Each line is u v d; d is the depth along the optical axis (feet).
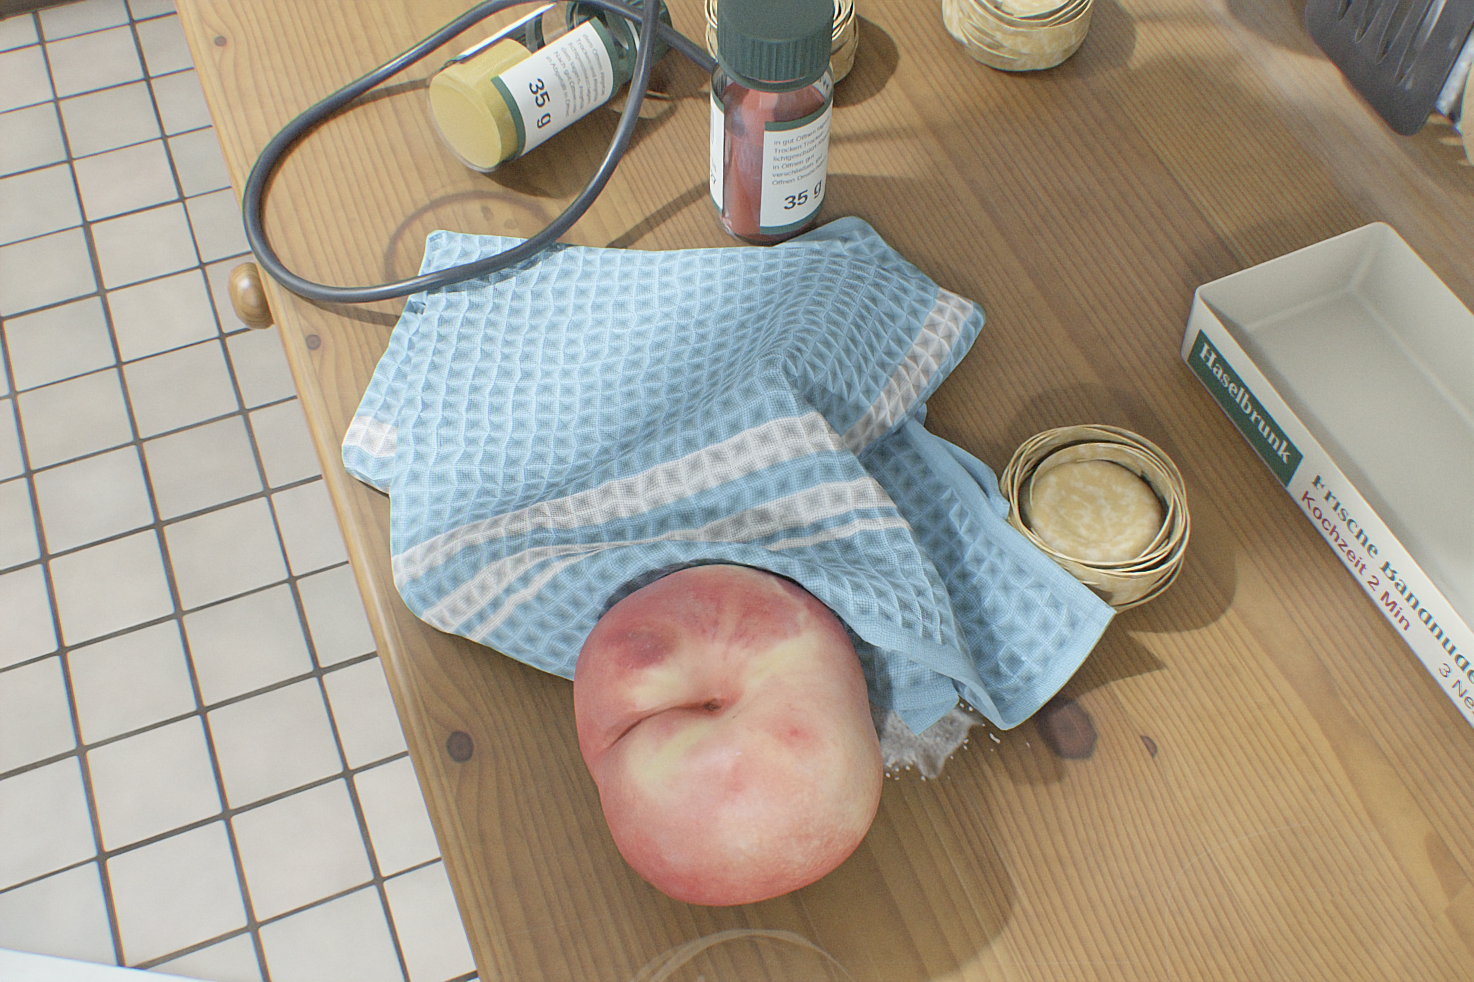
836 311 1.748
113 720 4.720
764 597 1.434
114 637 4.880
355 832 4.540
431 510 1.709
